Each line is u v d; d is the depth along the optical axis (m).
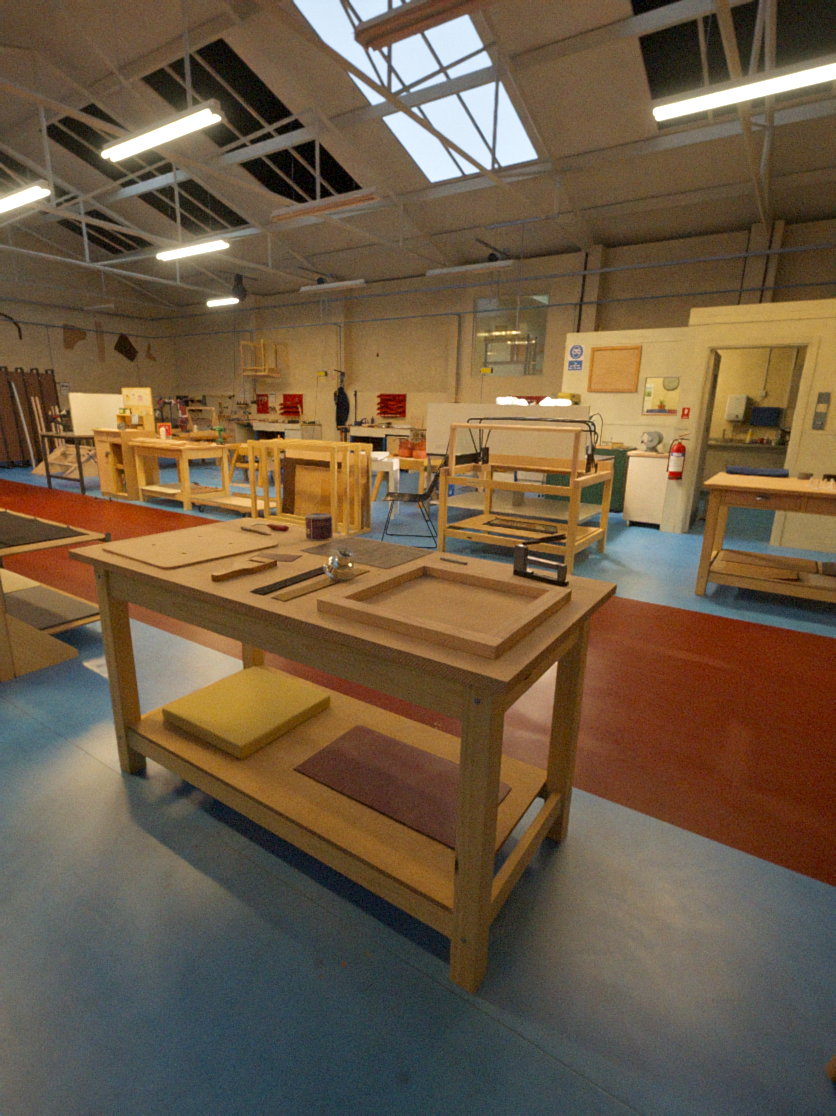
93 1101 1.116
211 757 1.877
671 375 7.501
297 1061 1.191
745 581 4.138
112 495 8.090
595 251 9.405
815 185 7.559
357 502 6.016
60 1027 1.246
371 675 1.316
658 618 3.809
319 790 1.727
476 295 11.013
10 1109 1.100
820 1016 1.303
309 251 11.848
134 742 2.046
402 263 11.627
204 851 1.744
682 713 2.608
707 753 2.305
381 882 1.449
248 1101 1.121
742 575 4.143
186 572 1.668
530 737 2.390
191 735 1.998
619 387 7.882
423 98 7.167
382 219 10.202
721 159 7.418
